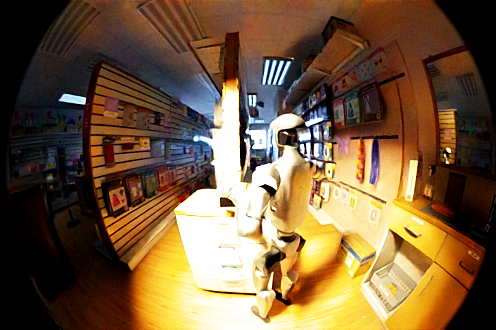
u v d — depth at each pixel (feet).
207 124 12.688
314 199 8.015
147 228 4.977
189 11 2.763
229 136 3.707
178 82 9.373
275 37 5.136
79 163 5.763
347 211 5.188
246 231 1.291
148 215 5.205
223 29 4.440
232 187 1.996
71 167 6.230
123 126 3.725
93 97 2.051
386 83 2.465
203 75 8.625
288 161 1.696
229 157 3.796
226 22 3.977
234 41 3.217
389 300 1.205
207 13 3.238
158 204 6.106
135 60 4.829
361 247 3.110
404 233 1.473
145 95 4.701
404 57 1.415
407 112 1.997
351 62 3.822
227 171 3.856
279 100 12.657
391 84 2.281
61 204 4.183
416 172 1.493
